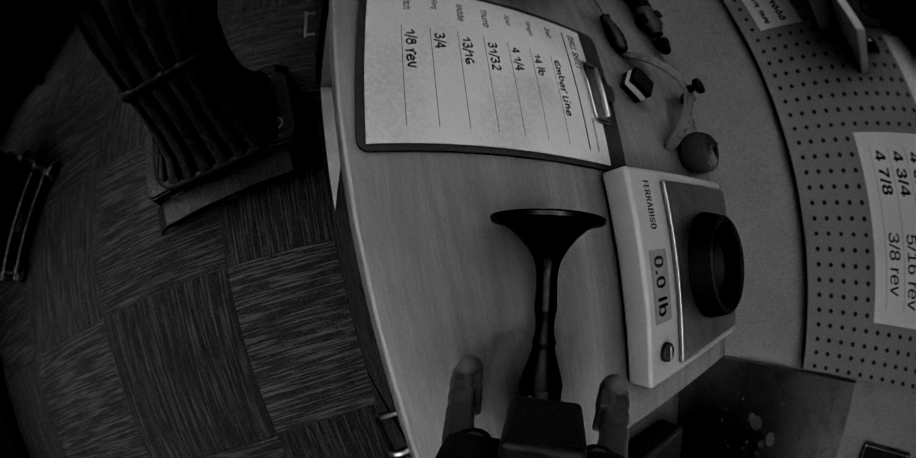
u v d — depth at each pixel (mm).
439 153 254
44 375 422
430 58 230
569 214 208
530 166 294
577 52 301
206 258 820
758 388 480
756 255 440
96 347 609
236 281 883
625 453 155
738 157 402
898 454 171
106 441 632
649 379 350
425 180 253
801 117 244
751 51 261
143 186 639
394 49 214
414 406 273
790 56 193
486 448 136
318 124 916
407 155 242
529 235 241
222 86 409
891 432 198
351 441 1123
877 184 162
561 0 285
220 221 824
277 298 956
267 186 881
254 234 889
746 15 209
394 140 232
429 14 218
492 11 245
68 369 520
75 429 533
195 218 776
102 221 560
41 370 409
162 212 631
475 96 255
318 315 1026
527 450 108
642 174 306
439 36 228
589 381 361
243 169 733
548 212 209
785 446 426
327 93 819
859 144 164
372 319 267
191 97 357
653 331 337
